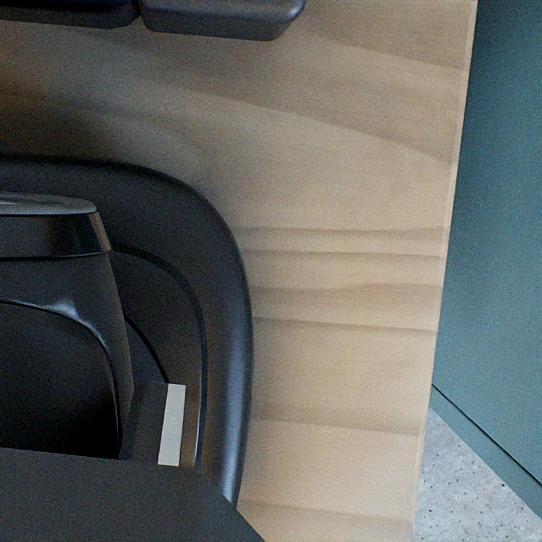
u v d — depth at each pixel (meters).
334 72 0.330
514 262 0.705
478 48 0.841
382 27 0.329
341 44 0.329
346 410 0.340
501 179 0.750
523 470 0.657
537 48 0.701
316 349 0.338
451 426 0.820
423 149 0.333
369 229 0.335
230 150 0.331
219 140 0.331
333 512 0.343
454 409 0.817
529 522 1.258
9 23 0.325
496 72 0.786
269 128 0.331
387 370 0.339
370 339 0.338
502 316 0.719
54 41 0.326
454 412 0.816
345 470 0.342
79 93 0.328
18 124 0.328
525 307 0.675
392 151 0.332
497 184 0.758
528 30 0.723
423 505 1.253
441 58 0.330
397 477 0.342
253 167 0.332
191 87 0.329
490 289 0.750
